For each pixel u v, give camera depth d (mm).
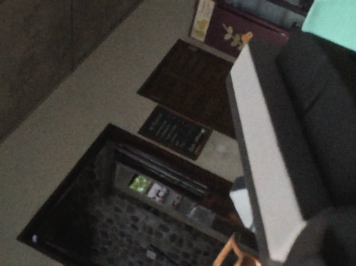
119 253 6578
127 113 4335
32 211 3513
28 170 3734
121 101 4418
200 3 4829
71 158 3888
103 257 6954
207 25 4988
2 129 3749
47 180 3709
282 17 4919
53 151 3898
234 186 3112
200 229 5317
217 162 4172
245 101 55
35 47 3644
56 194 3642
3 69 3362
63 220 6599
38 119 4083
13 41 3319
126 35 5059
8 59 3364
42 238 3472
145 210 5349
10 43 3295
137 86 4590
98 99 4375
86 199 5791
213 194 4041
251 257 1263
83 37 4397
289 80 55
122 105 4387
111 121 4234
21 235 3367
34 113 4117
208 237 5272
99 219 6067
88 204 5892
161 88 4655
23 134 3949
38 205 3555
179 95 4643
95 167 5133
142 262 6455
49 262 3291
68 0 3800
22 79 3681
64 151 3920
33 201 3568
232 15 4765
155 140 4162
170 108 4470
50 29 3737
